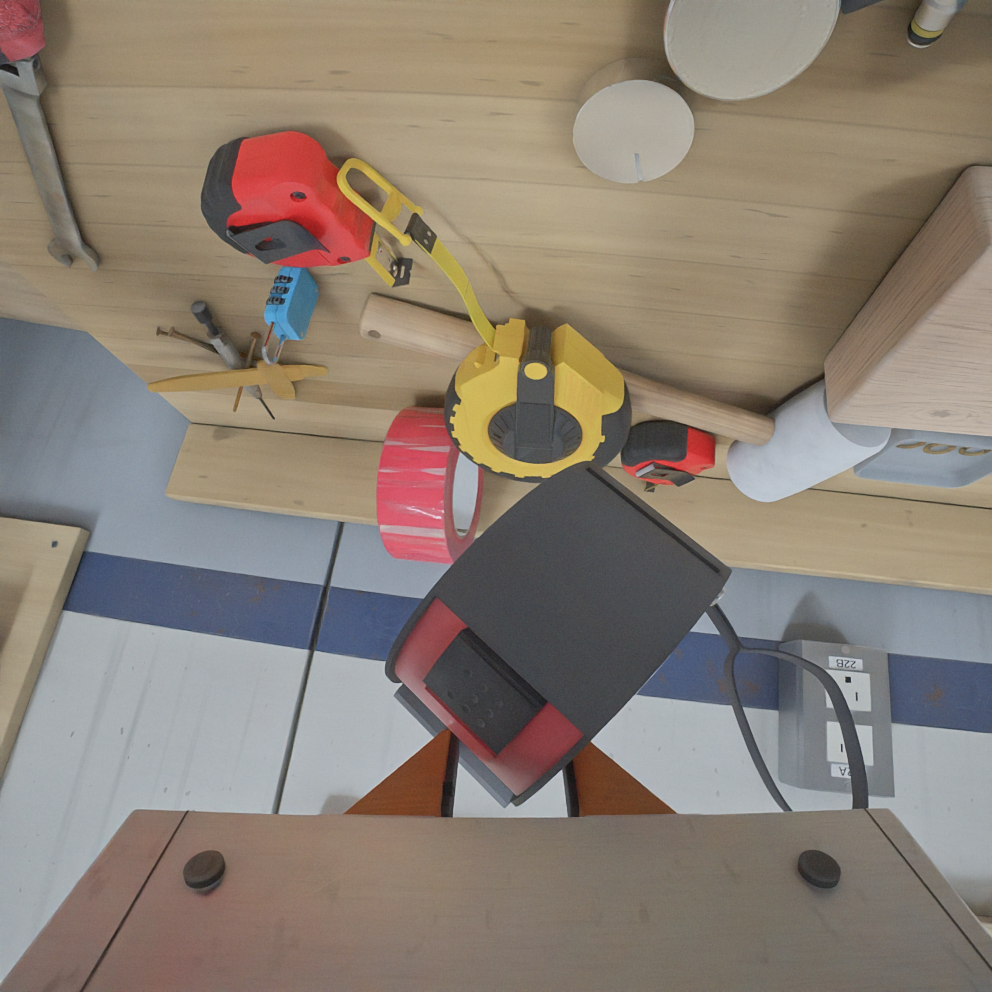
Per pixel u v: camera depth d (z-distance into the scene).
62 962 0.074
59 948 0.075
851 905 0.082
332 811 0.464
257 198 0.227
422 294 0.335
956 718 0.472
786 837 0.094
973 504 0.507
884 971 0.072
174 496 0.539
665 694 0.488
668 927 0.080
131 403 0.607
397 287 0.332
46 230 0.317
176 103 0.232
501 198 0.261
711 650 0.500
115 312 0.391
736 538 0.505
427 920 0.081
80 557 0.545
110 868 0.088
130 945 0.076
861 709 0.434
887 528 0.504
